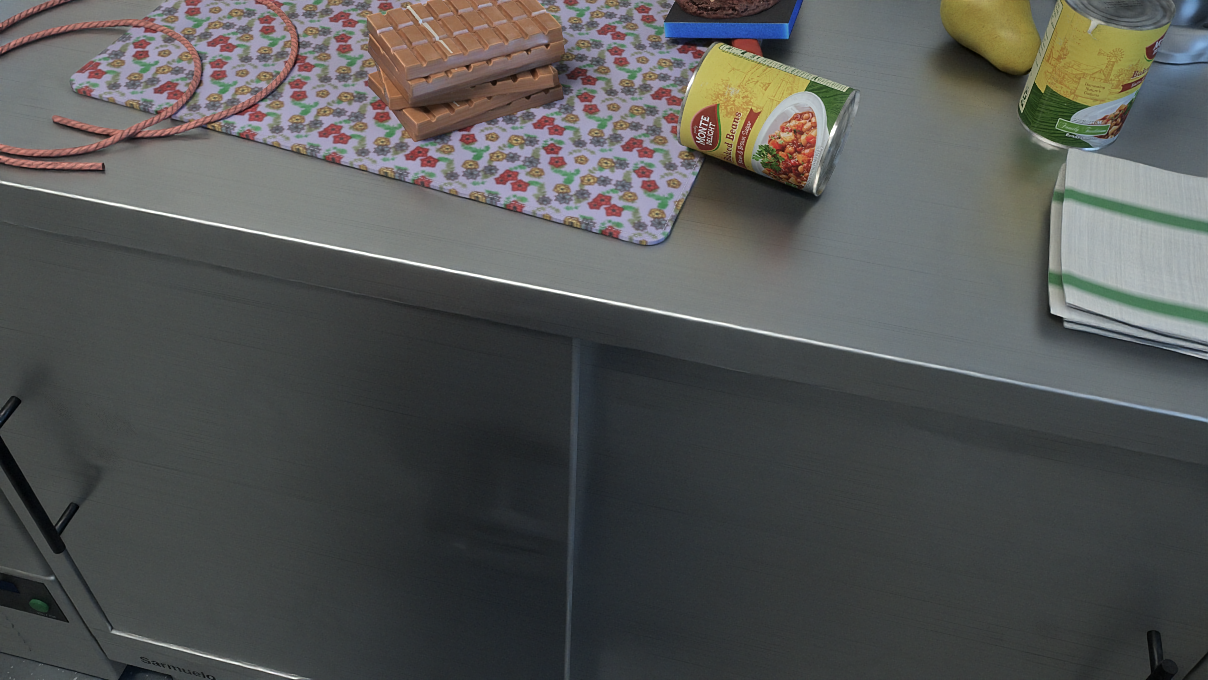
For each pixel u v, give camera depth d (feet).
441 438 2.743
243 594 3.654
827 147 2.298
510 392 2.546
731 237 2.374
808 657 3.210
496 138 2.560
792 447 2.547
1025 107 2.678
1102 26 2.413
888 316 2.229
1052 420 2.169
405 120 2.519
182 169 2.456
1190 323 2.153
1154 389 2.122
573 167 2.498
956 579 2.766
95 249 2.527
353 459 2.906
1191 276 2.256
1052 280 2.258
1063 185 2.481
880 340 2.182
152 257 2.499
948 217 2.450
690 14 2.824
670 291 2.253
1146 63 2.485
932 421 2.375
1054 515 2.503
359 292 2.382
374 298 2.420
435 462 2.826
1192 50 2.899
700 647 3.317
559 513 2.860
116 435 3.106
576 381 2.486
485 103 2.562
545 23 2.544
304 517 3.189
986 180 2.547
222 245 2.377
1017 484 2.457
